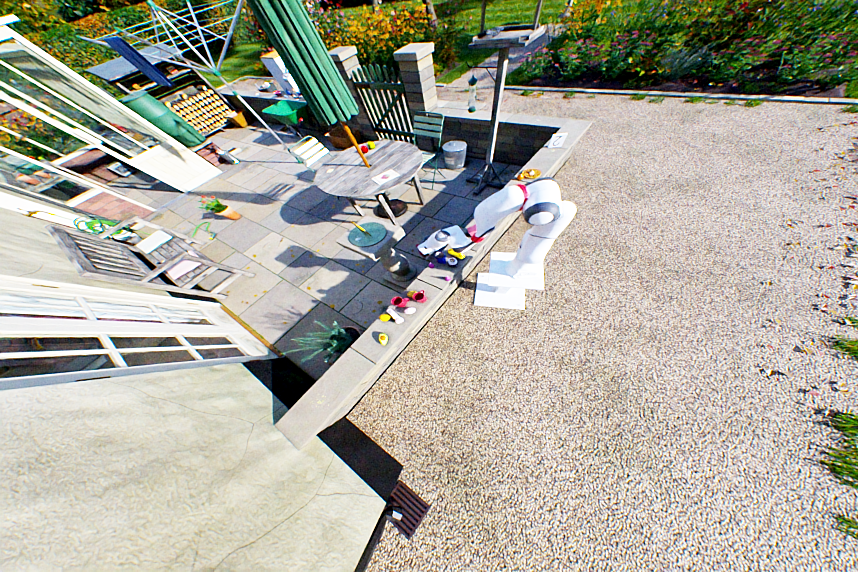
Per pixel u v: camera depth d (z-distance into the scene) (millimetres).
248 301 2208
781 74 2440
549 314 1595
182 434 853
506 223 1854
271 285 2270
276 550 665
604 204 2032
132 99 2847
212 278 2458
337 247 2405
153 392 961
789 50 2444
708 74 2781
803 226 1640
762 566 925
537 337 1527
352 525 837
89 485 607
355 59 2536
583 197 2114
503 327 1598
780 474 1045
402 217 2492
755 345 1315
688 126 2403
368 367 1174
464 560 1059
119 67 3455
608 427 1227
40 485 565
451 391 1438
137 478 668
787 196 1787
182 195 3540
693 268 1606
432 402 1422
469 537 1094
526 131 2231
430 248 918
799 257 1532
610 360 1390
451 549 1083
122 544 540
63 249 1620
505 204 598
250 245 2649
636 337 1434
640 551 993
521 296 1686
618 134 2516
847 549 914
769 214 1731
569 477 1149
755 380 1233
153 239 2257
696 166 2096
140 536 565
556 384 1368
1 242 1454
